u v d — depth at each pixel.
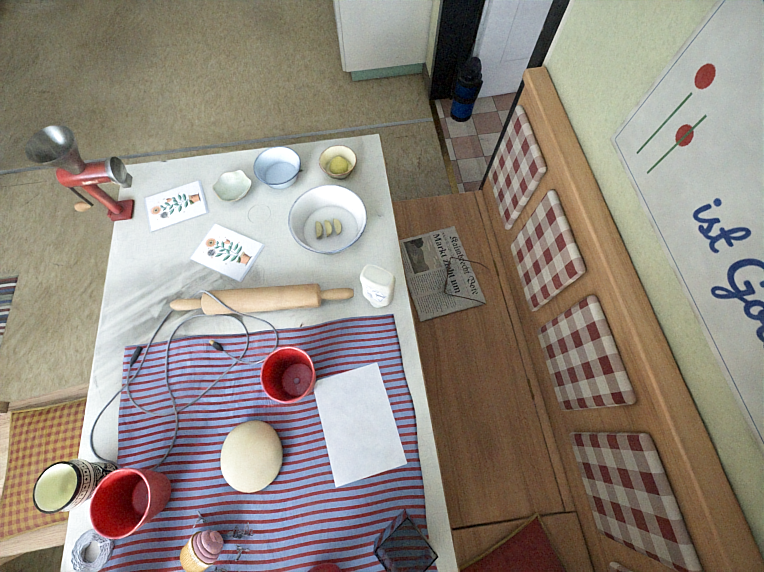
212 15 2.462
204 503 0.719
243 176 0.986
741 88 0.476
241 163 1.032
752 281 0.494
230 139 2.052
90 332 1.652
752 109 0.466
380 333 0.836
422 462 0.736
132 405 0.792
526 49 1.870
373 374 0.802
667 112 0.588
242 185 0.990
